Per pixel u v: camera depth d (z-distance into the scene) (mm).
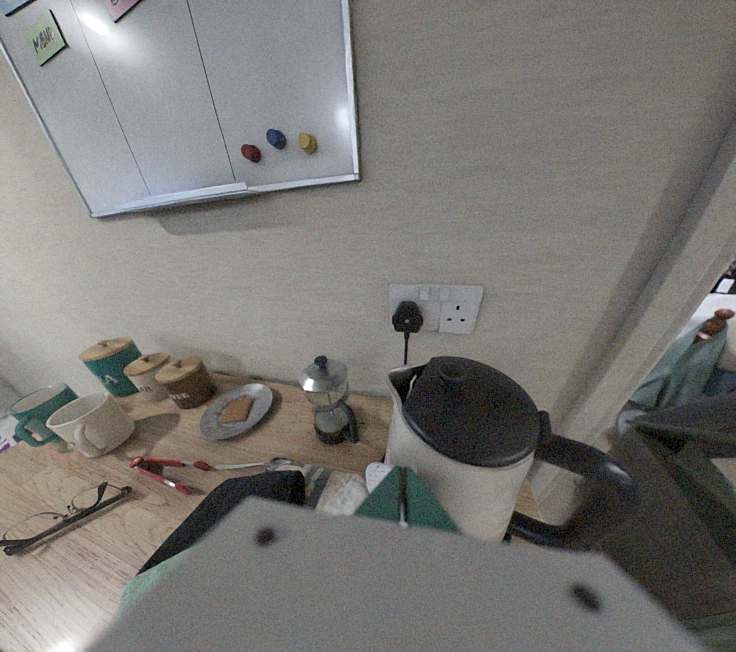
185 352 581
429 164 253
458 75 209
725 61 159
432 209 276
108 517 275
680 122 185
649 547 605
